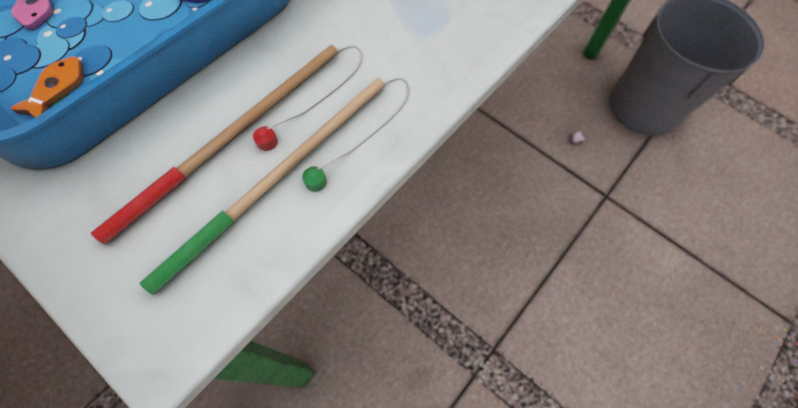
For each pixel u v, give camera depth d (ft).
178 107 1.440
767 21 4.407
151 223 1.274
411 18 1.641
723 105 3.952
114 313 1.167
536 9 1.685
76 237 1.248
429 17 1.646
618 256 3.325
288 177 1.351
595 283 3.233
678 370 3.005
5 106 1.399
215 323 1.167
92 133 1.323
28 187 1.305
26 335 2.935
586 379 2.958
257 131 1.347
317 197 1.327
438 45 1.592
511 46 1.603
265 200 1.317
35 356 2.884
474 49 1.591
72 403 2.781
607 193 3.576
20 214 1.269
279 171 1.313
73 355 2.895
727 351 3.069
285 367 2.130
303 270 1.235
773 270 3.327
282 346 2.967
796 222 3.501
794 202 3.574
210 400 2.817
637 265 3.302
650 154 3.709
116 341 1.139
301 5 1.646
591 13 4.363
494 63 1.568
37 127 1.168
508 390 2.914
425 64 1.554
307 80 1.505
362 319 3.060
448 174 3.554
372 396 2.863
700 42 3.524
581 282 3.232
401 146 1.412
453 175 3.552
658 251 3.355
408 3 1.672
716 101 3.968
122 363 1.118
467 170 3.576
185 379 1.108
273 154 1.382
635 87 3.485
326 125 1.382
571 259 3.301
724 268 3.319
